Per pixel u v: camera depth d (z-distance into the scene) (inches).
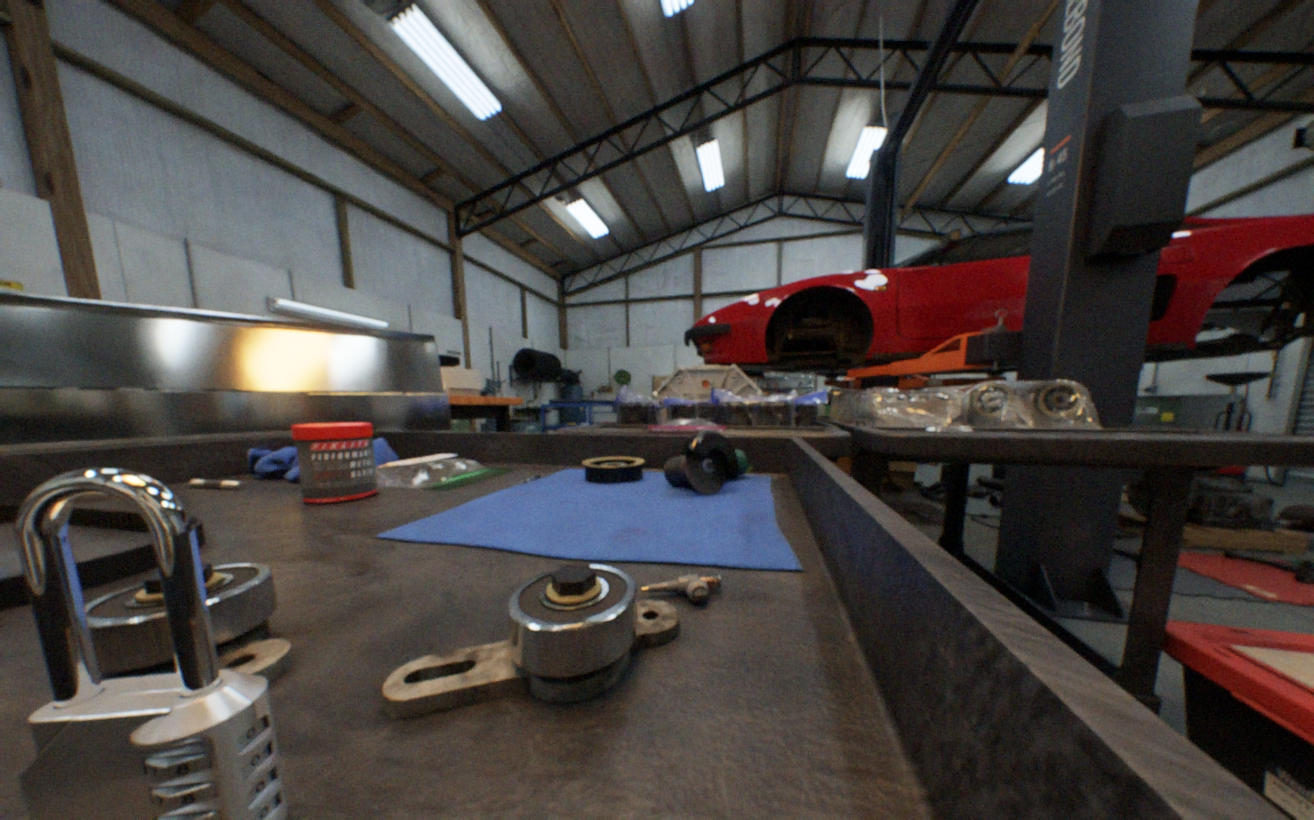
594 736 5.09
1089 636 55.00
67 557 3.30
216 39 134.77
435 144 197.55
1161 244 52.99
